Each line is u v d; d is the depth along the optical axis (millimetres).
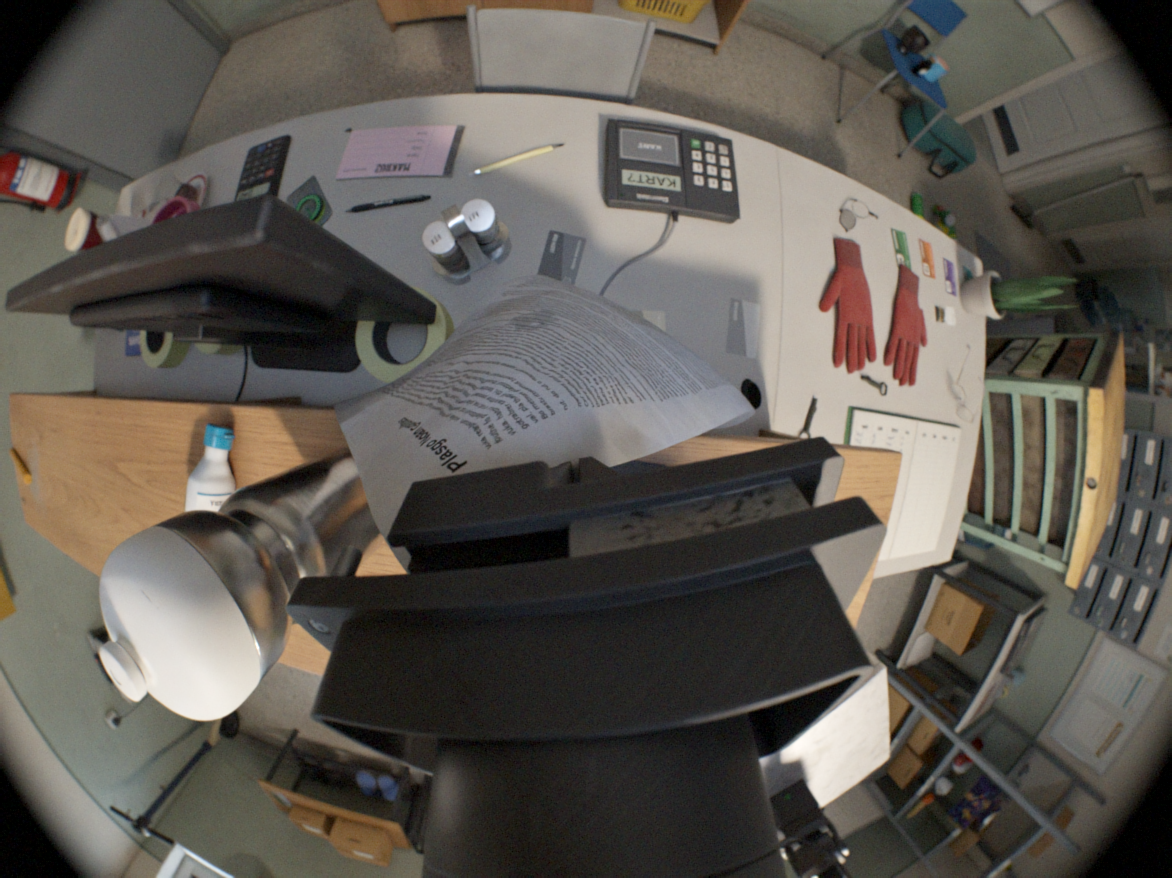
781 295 530
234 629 78
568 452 119
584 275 499
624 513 63
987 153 1283
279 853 721
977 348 597
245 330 301
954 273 561
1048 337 641
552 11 362
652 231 498
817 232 520
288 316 260
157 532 73
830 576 51
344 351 466
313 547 138
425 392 190
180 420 236
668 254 505
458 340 296
